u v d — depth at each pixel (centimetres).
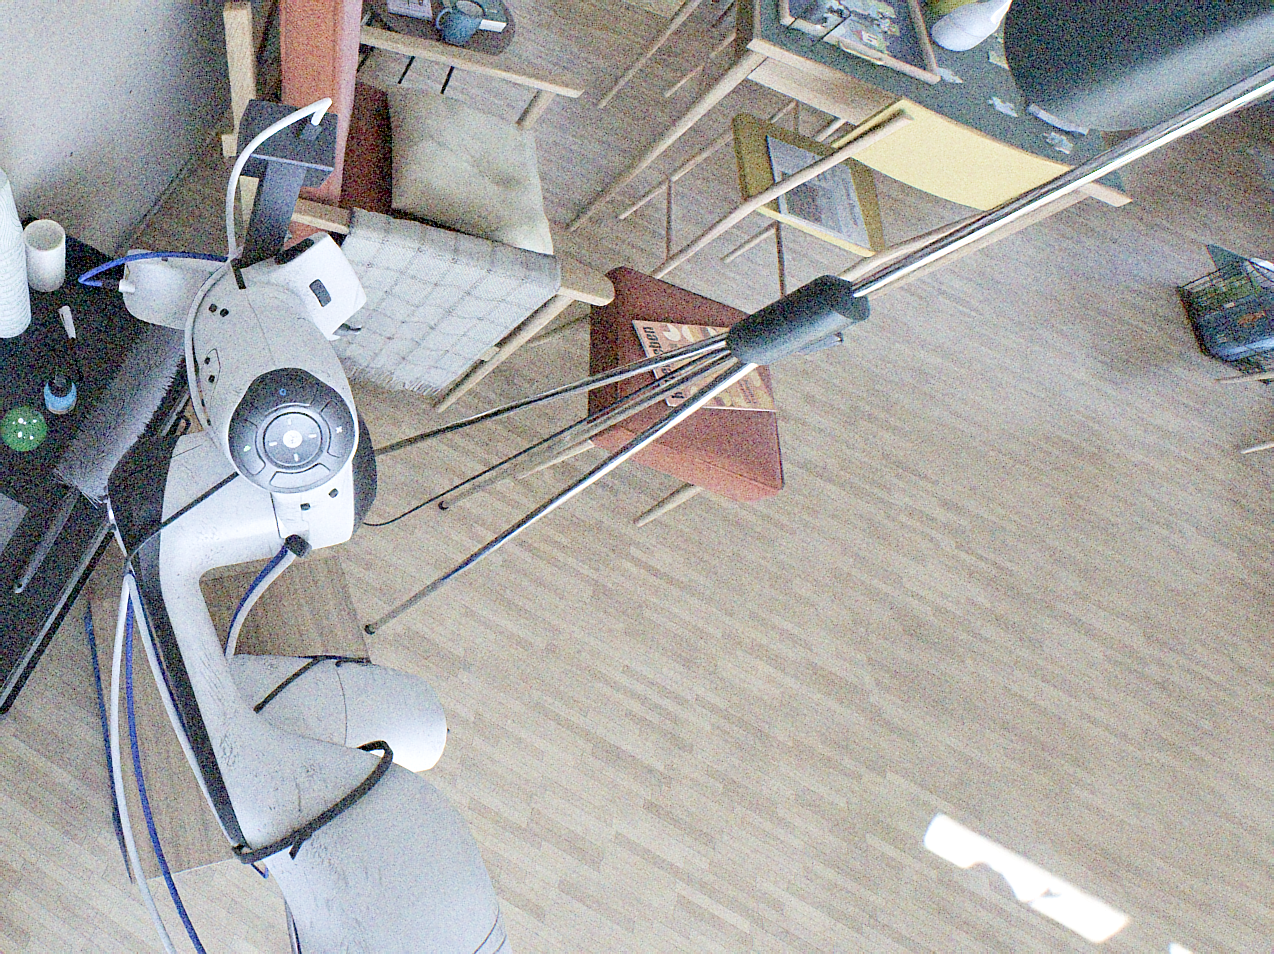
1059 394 186.6
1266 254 233.2
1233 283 205.5
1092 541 161.9
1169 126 36.1
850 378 181.9
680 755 128.7
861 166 159.8
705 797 125.1
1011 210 43.2
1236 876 124.2
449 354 139.4
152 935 108.0
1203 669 146.6
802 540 155.0
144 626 43.1
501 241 132.3
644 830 121.5
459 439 160.8
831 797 126.6
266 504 39.5
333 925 30.0
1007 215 43.5
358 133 144.0
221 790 34.7
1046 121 131.9
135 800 88.1
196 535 40.2
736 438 123.9
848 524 158.3
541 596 143.0
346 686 63.4
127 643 44.1
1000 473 170.1
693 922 114.4
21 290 94.4
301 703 61.1
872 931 115.4
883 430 173.8
